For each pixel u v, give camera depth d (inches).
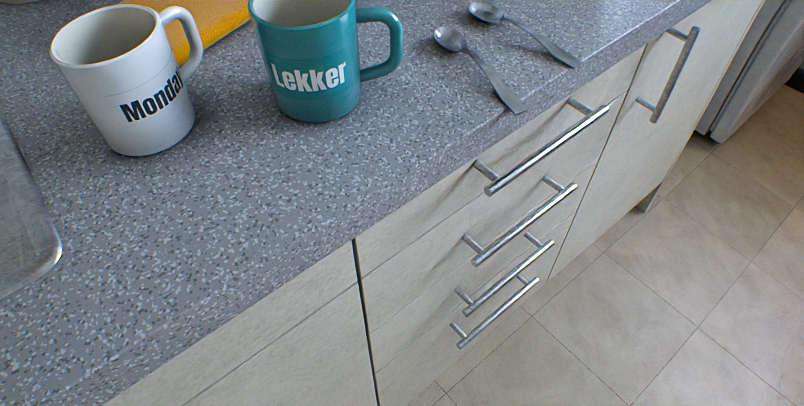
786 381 46.53
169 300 12.88
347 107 16.81
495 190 20.72
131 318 12.57
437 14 20.87
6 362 11.83
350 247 19.25
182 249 13.83
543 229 35.23
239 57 19.18
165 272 13.39
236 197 14.95
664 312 51.31
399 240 21.63
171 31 19.50
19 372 11.67
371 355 28.29
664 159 47.89
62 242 14.00
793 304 51.48
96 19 14.89
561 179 31.02
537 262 39.89
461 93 17.78
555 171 29.38
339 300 21.38
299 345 21.50
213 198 14.93
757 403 45.31
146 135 15.30
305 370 23.47
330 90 15.83
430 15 20.83
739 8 34.51
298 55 14.61
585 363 48.18
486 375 47.57
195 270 13.42
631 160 39.57
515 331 50.25
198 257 13.67
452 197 22.47
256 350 19.38
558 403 45.91
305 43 14.30
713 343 49.08
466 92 17.81
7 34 20.59
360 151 16.08
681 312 51.26
